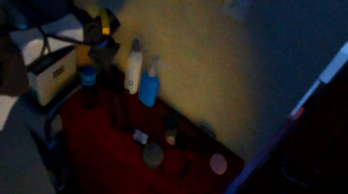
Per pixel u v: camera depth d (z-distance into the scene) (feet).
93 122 3.199
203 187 3.069
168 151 3.246
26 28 3.905
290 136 2.969
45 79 3.598
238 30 2.618
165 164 3.117
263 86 2.803
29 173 2.655
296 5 2.216
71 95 3.593
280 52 2.506
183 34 3.007
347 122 2.614
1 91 1.953
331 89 2.444
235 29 2.630
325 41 2.243
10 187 2.523
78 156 3.722
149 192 3.044
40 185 2.613
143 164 3.034
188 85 3.394
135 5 3.163
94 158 3.437
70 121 3.138
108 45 2.781
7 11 4.092
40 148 4.668
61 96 4.172
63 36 2.173
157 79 3.390
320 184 3.331
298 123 2.864
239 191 4.048
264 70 2.697
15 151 2.755
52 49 2.157
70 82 4.213
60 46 2.209
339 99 2.478
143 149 3.161
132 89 3.603
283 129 8.739
